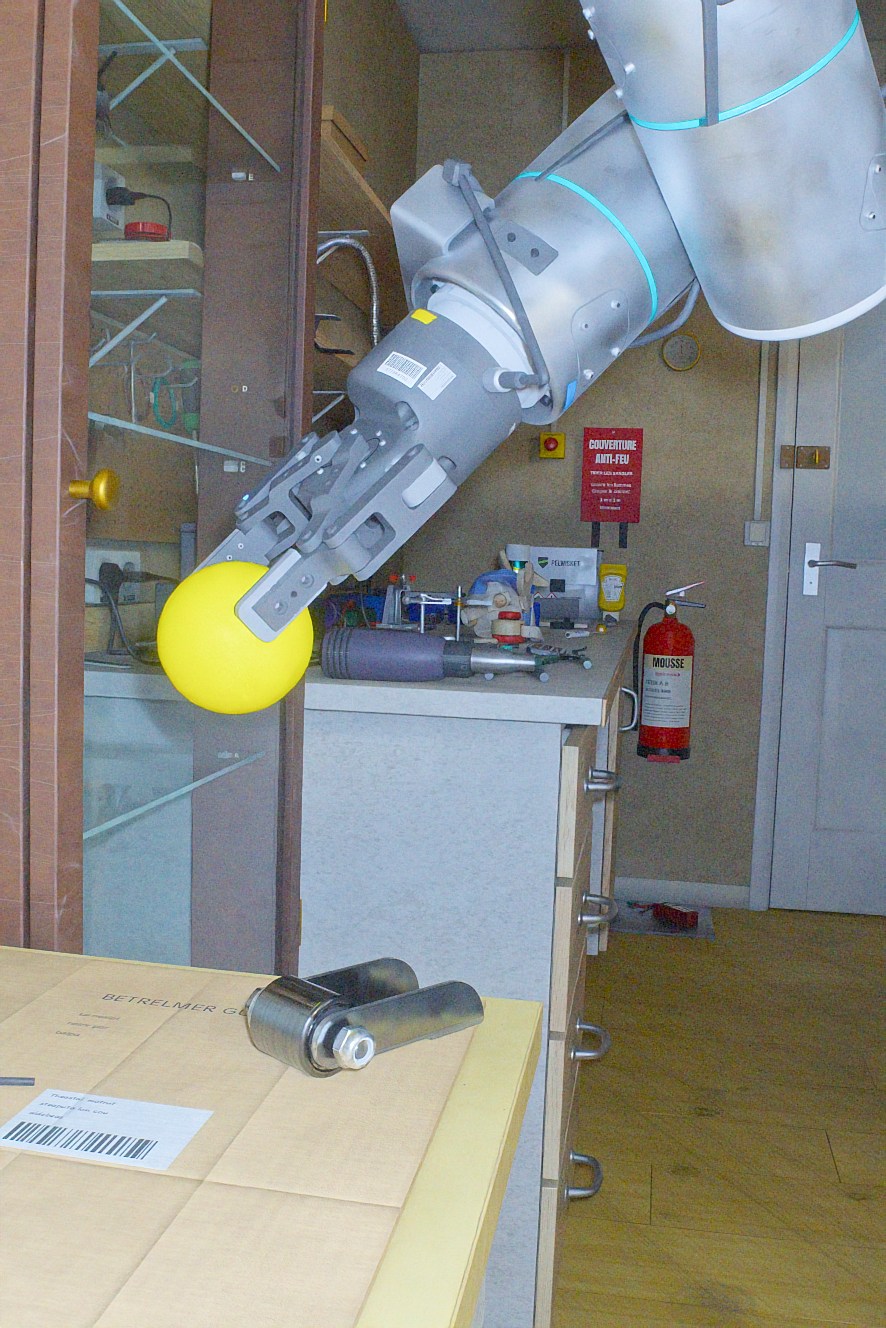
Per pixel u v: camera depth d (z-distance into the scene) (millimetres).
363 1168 441
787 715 3419
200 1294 359
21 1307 347
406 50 3294
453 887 1313
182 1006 596
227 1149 451
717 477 3405
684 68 445
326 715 1325
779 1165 1949
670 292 577
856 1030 2550
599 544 3479
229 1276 369
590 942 2755
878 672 3368
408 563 3584
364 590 3023
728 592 3422
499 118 3442
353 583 2848
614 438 3408
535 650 1705
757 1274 1632
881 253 504
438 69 3463
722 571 3421
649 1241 1712
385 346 546
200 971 648
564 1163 1421
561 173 549
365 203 2033
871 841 3401
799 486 3368
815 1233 1740
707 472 3409
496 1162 459
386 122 3110
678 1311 1544
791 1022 2590
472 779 1301
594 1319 1523
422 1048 555
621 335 565
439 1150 466
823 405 3340
